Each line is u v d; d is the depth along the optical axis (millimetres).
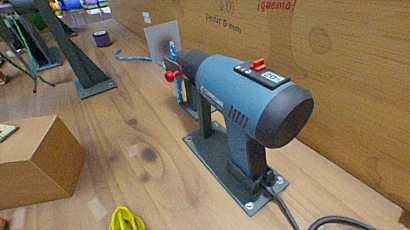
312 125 371
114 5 1163
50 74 742
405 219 291
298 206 315
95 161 411
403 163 273
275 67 384
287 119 192
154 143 439
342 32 266
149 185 360
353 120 304
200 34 549
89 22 2917
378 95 263
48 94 631
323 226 291
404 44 221
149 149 427
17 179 297
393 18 219
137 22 952
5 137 308
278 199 308
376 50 244
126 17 1067
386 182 304
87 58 600
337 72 293
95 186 366
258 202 319
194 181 361
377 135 285
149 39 388
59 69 771
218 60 264
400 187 290
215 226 300
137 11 885
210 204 326
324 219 285
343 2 250
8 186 304
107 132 476
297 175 357
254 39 397
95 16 2920
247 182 318
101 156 420
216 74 250
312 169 364
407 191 285
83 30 1170
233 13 413
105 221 316
